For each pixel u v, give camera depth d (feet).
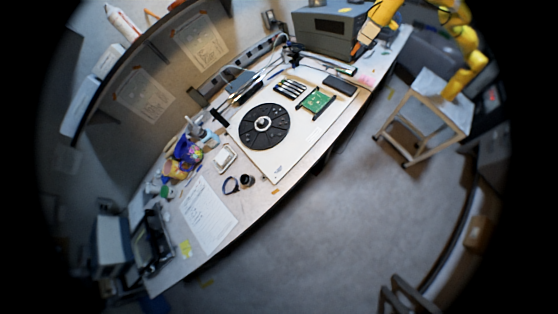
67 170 0.831
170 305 2.996
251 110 1.839
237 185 1.480
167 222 1.613
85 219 1.281
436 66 2.197
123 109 1.389
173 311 2.825
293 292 2.689
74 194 1.005
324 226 3.371
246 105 1.960
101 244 1.114
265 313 2.485
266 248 3.548
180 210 1.629
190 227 1.466
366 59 1.756
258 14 1.891
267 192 1.393
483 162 1.115
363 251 2.682
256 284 3.058
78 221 1.119
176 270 1.232
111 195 1.772
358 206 3.286
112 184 1.723
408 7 3.779
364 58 1.778
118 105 1.292
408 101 3.885
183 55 1.641
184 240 1.410
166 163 1.692
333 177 3.882
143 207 1.941
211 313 2.701
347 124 1.426
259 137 1.605
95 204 1.467
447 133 2.792
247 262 3.473
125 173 1.904
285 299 2.624
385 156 3.546
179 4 0.827
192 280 3.500
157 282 1.183
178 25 1.264
